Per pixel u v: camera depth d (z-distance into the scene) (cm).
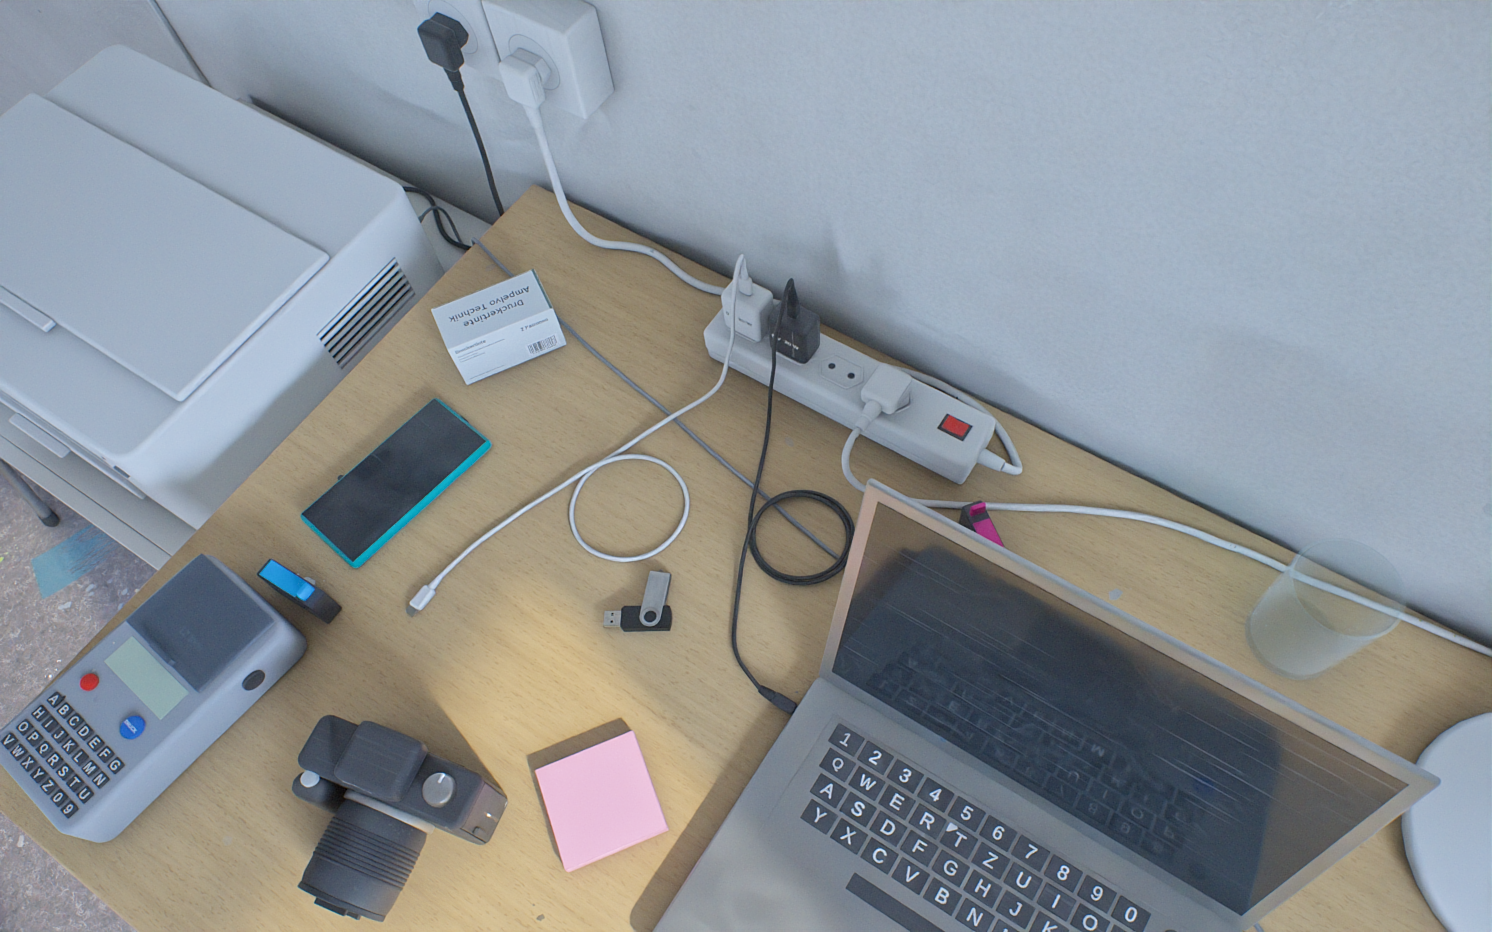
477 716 81.3
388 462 91.0
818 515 87.8
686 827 76.6
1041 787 72.5
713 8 74.3
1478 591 77.2
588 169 101.0
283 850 77.3
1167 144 62.0
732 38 75.6
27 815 79.5
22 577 172.4
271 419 100.9
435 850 76.8
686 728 80.0
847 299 93.6
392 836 71.5
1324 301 64.5
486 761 79.6
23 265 98.6
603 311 98.9
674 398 93.9
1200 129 59.9
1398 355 64.6
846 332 98.0
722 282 99.7
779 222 90.2
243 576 87.9
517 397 94.9
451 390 95.6
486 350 92.7
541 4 81.5
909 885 72.6
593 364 96.1
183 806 79.2
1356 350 66.1
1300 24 52.1
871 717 78.1
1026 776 72.7
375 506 89.1
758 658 82.3
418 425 92.6
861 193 81.1
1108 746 65.6
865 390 85.5
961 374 92.8
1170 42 56.8
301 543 89.1
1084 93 62.4
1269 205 61.3
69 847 78.3
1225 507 86.4
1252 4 52.6
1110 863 72.5
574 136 97.8
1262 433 76.9
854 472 89.5
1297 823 60.5
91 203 101.8
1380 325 63.6
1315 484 78.0
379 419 94.5
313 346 101.1
